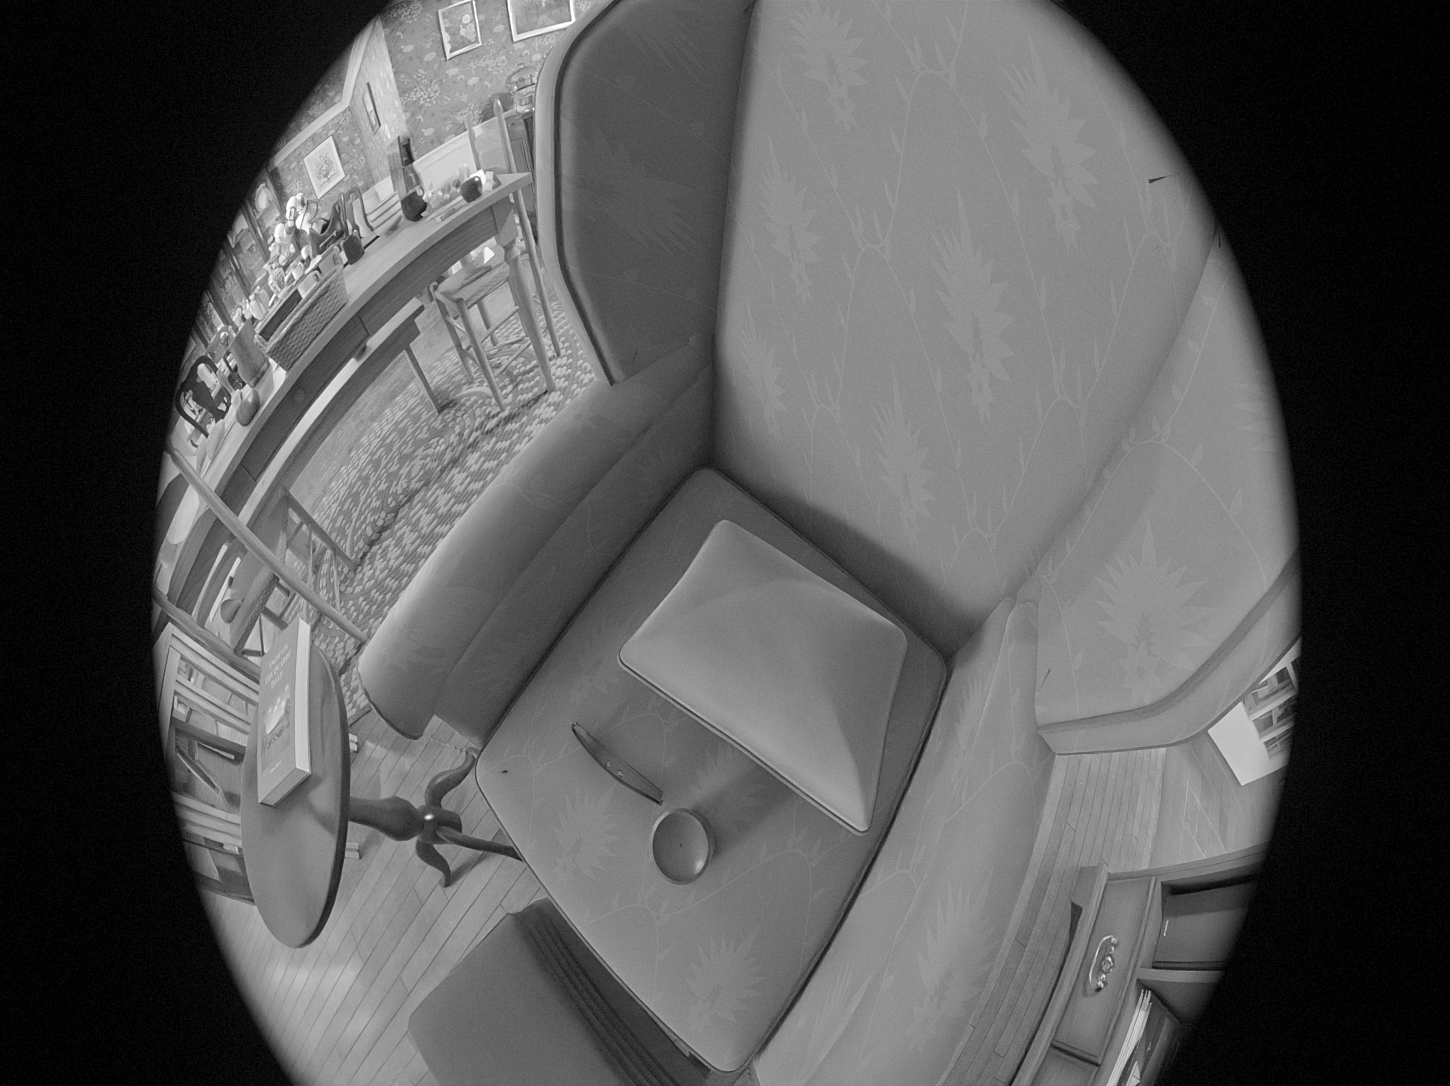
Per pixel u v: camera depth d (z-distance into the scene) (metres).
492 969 0.368
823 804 0.378
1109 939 0.487
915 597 0.550
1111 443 0.256
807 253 0.365
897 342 0.356
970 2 0.112
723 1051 0.348
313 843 0.252
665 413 0.550
